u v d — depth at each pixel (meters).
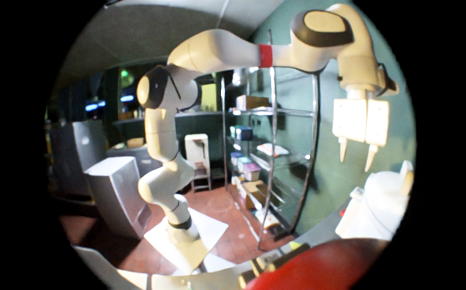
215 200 1.788
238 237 1.120
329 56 0.148
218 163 2.707
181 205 0.439
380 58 0.220
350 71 0.119
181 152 2.285
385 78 0.076
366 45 0.077
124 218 0.814
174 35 1.293
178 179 0.426
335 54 0.135
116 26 0.647
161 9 0.708
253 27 1.244
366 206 0.157
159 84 0.241
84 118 1.470
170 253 0.388
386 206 0.094
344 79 0.138
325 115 0.709
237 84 1.382
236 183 1.872
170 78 0.253
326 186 0.724
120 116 1.705
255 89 1.632
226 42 0.206
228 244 1.032
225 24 1.191
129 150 1.462
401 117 0.198
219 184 2.253
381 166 0.332
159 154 0.365
